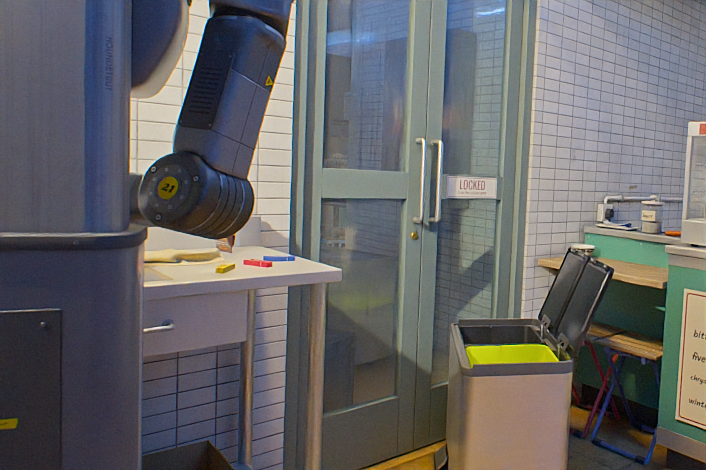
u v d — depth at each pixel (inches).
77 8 24.67
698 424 87.95
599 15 115.90
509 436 75.27
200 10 65.61
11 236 23.73
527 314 107.82
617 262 108.65
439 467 87.83
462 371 74.08
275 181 73.05
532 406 75.79
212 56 32.85
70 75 24.73
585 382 117.47
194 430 68.61
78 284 24.91
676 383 90.60
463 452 74.20
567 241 114.34
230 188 32.54
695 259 88.22
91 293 25.15
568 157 112.58
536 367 75.53
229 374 70.93
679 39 137.74
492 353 85.10
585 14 112.84
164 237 63.75
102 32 25.23
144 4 29.47
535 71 104.85
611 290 113.11
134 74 29.53
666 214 139.74
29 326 24.20
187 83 65.25
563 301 89.67
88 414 25.42
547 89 106.90
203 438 69.38
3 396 24.00
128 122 27.50
